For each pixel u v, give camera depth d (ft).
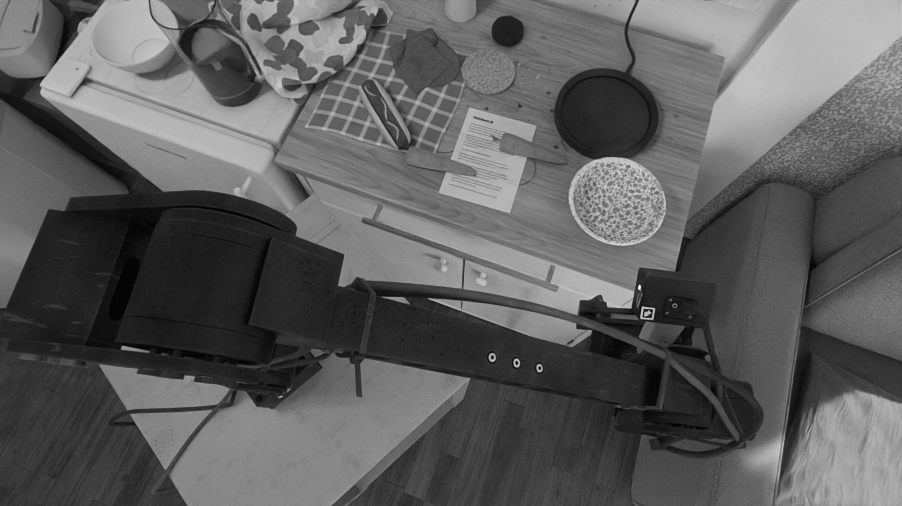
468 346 1.042
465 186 2.846
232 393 2.400
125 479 4.888
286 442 2.369
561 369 1.181
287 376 1.953
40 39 4.461
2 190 4.146
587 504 4.845
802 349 3.946
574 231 2.764
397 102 3.028
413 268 4.297
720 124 3.707
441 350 1.002
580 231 2.764
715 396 1.404
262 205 0.808
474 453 4.989
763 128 3.592
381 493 4.863
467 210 2.801
